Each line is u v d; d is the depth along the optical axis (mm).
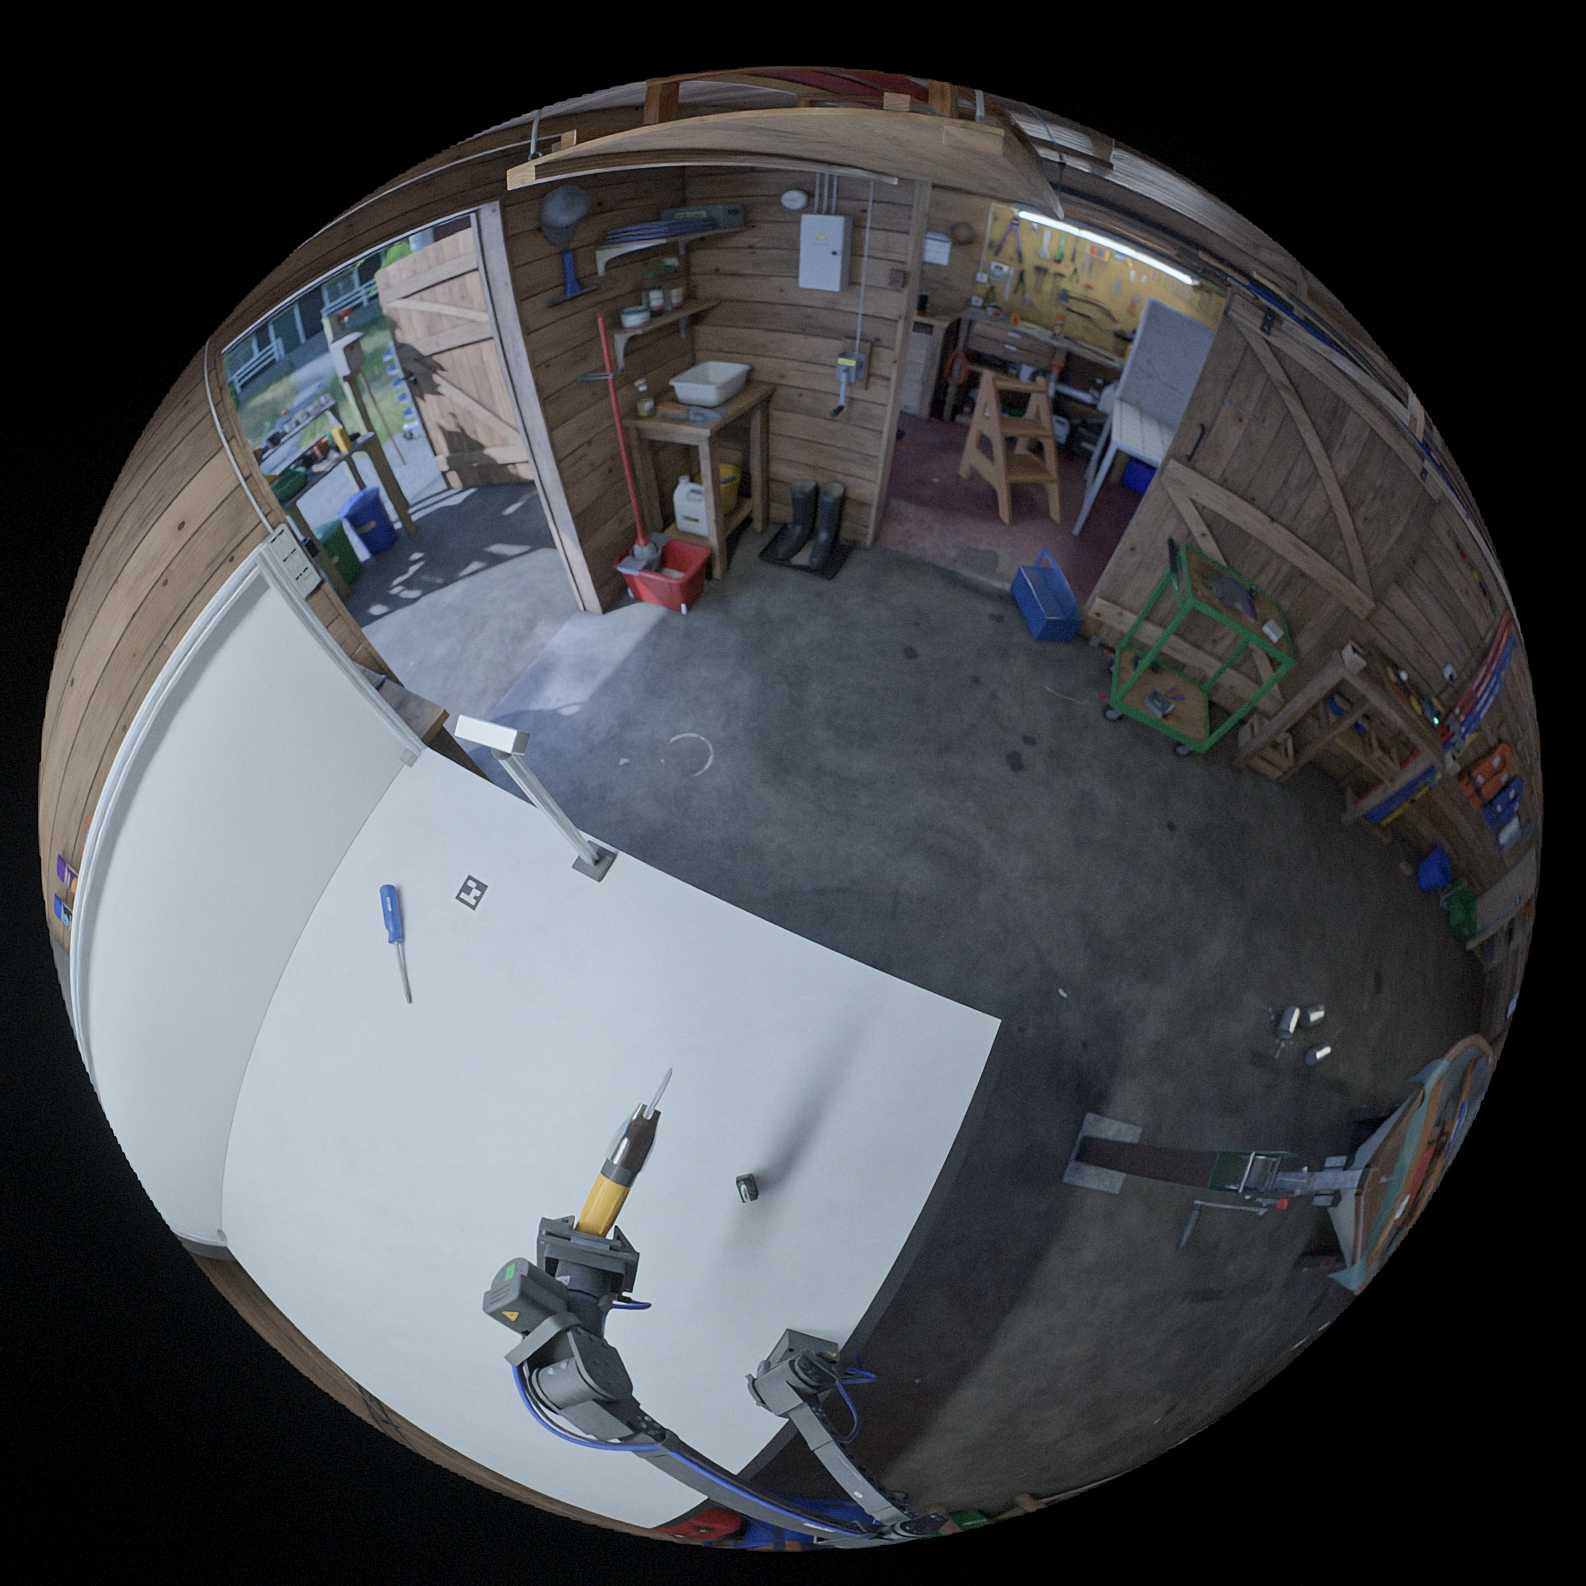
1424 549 884
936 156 287
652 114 177
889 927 1826
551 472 1715
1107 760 2147
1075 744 2177
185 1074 498
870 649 2362
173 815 485
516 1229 654
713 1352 575
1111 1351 1049
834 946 1795
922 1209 703
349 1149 669
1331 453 977
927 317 2731
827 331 1697
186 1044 517
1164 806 2057
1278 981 1697
